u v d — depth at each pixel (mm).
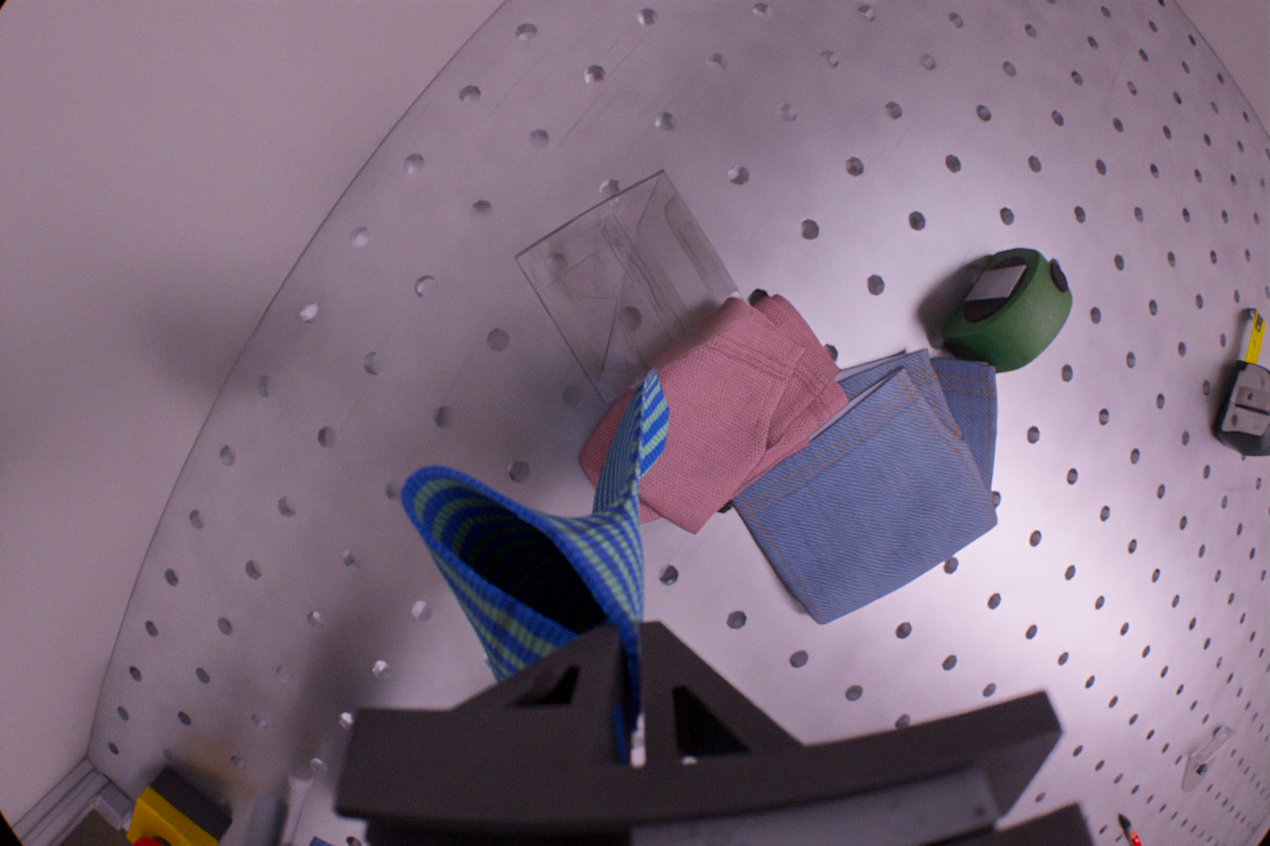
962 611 407
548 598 228
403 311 364
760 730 97
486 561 186
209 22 159
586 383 376
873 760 65
